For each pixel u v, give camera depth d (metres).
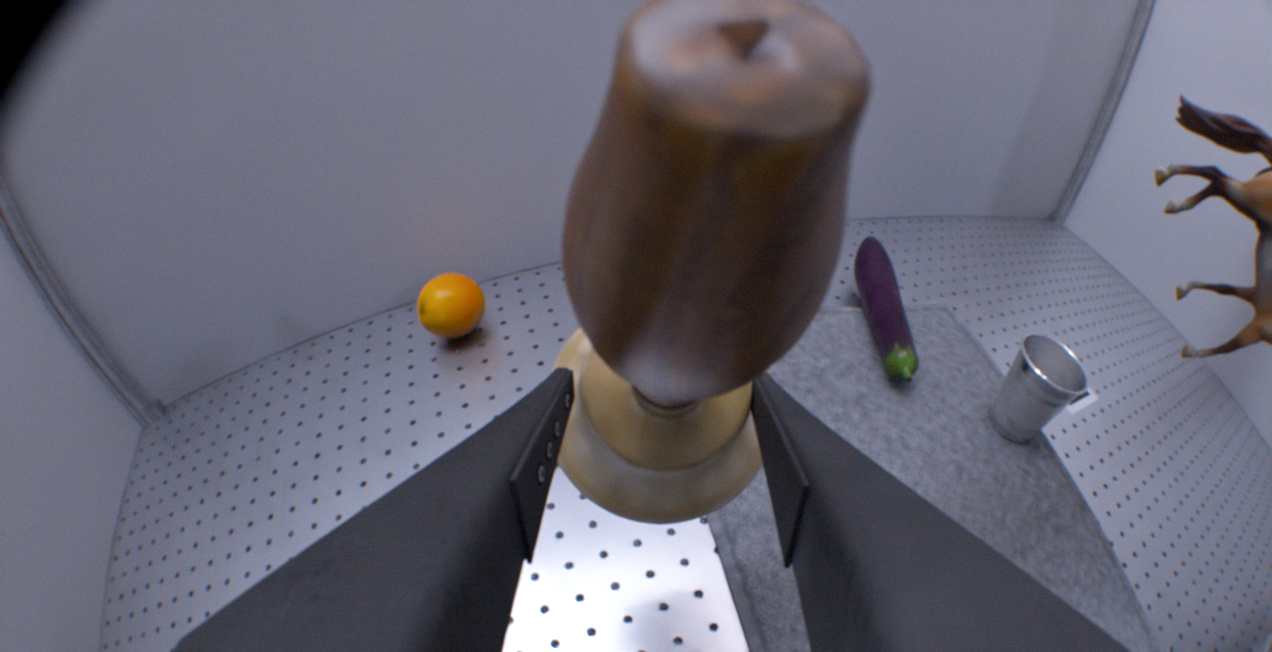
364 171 0.352
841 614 0.063
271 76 0.232
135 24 0.104
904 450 0.403
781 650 0.305
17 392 0.162
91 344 0.269
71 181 0.154
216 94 0.211
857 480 0.081
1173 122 0.446
